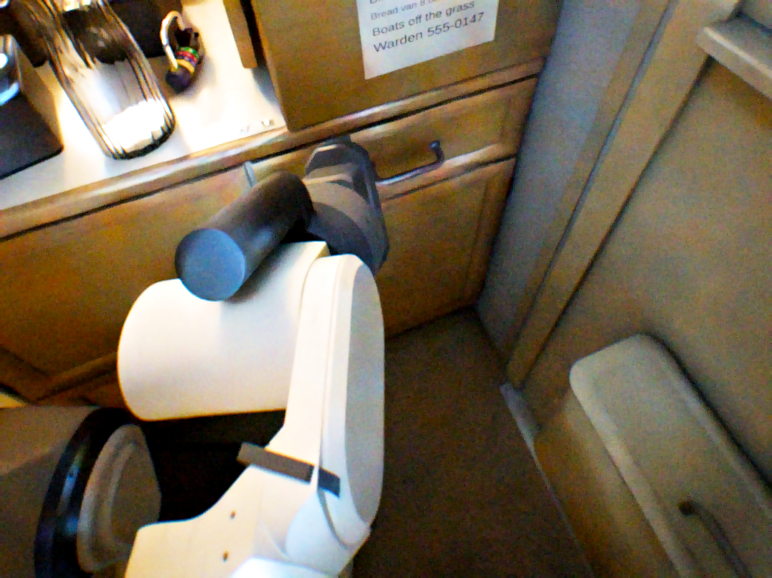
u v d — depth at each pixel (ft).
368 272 0.853
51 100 1.819
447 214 2.587
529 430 3.209
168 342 0.765
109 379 2.399
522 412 3.279
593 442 1.688
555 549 2.815
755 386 1.440
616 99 1.636
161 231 1.855
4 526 1.294
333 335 0.687
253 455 0.597
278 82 1.532
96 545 1.483
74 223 1.632
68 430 1.573
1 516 1.285
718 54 1.156
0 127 1.507
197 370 0.742
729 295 1.441
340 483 0.583
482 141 2.231
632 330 1.945
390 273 2.805
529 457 3.120
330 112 1.701
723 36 1.146
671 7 1.340
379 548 2.850
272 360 0.717
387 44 1.583
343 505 0.581
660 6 1.365
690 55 1.308
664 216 1.608
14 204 1.538
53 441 1.512
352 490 0.594
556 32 1.862
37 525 1.413
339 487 0.580
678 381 1.668
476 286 3.341
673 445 1.551
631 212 1.759
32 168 1.638
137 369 0.765
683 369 1.720
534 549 2.818
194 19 2.208
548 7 1.741
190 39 1.915
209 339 0.749
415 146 2.074
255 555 0.528
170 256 1.976
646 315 1.835
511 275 2.918
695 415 1.604
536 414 3.193
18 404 3.460
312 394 0.634
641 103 1.524
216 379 0.736
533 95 2.141
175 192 1.705
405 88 1.757
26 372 2.117
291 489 0.562
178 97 1.850
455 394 3.385
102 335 2.176
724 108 1.291
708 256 1.477
